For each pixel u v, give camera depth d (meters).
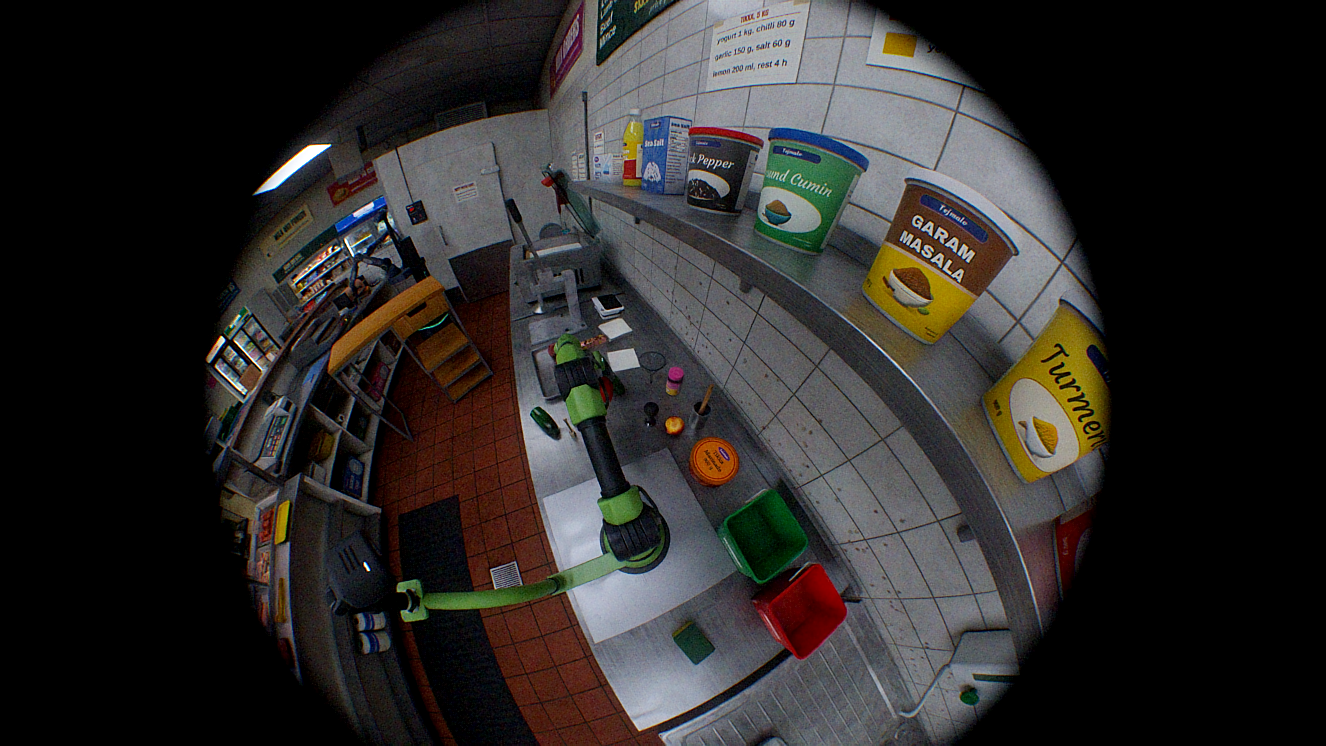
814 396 0.462
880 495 0.356
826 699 0.285
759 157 0.322
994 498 0.058
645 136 0.348
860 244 0.253
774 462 0.644
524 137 1.603
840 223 0.271
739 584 0.513
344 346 0.862
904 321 0.139
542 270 0.822
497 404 1.833
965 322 0.156
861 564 0.415
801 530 0.480
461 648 0.766
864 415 0.362
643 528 0.307
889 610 0.325
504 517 1.319
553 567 1.184
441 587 0.963
